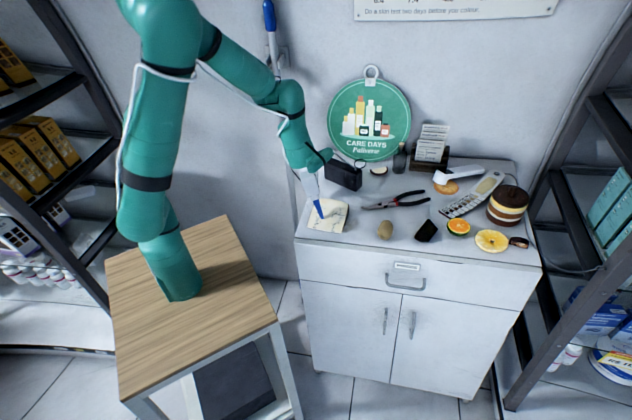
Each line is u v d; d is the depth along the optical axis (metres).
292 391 1.240
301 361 1.623
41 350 1.705
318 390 1.535
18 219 1.098
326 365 1.462
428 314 1.082
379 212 1.039
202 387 1.326
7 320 1.725
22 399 1.621
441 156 1.126
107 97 1.322
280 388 1.404
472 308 1.019
